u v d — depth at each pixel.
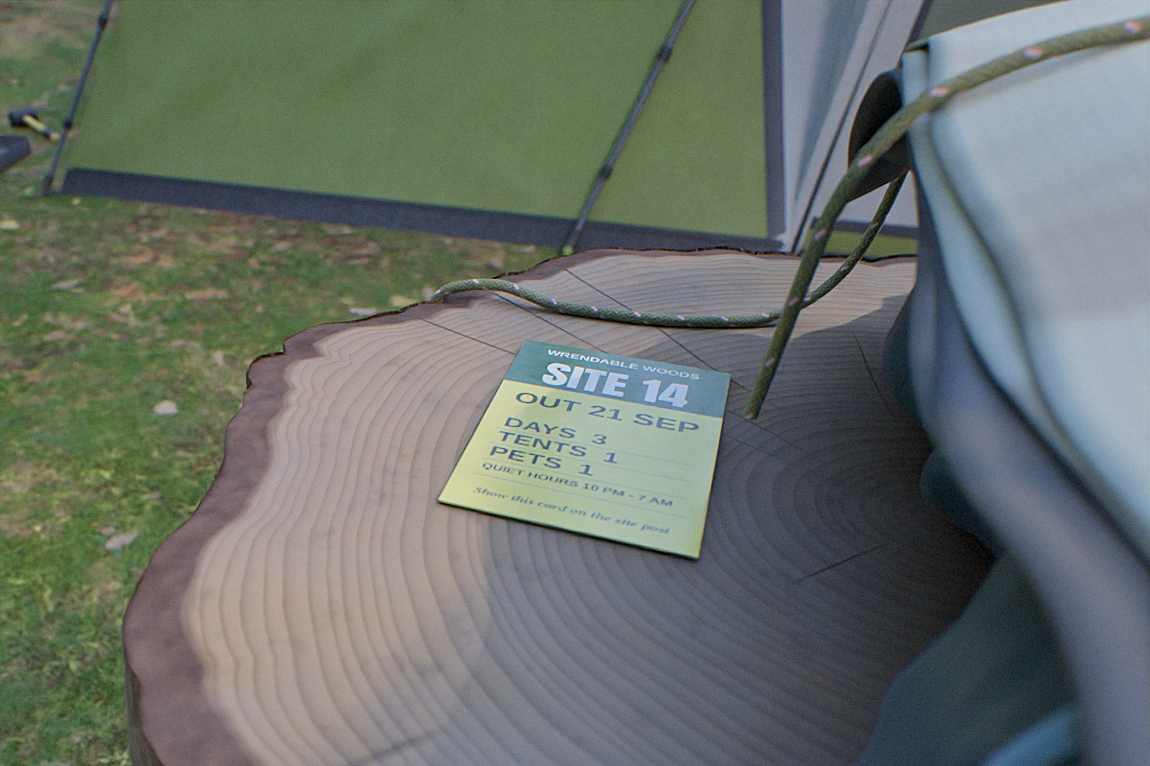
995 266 0.210
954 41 0.267
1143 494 0.129
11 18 4.976
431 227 2.589
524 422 0.380
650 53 2.278
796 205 2.302
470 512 0.338
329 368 0.423
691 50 2.251
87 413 1.884
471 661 0.281
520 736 0.261
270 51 2.561
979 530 0.278
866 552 0.318
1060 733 0.117
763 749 0.256
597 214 2.447
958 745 0.147
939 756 0.151
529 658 0.282
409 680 0.277
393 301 2.264
